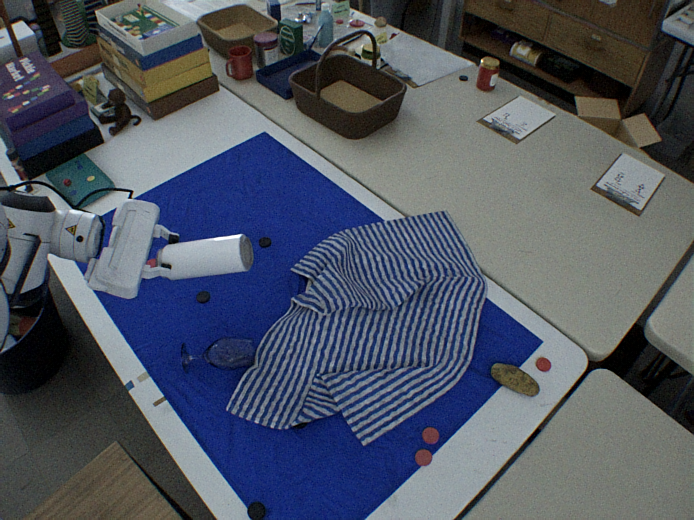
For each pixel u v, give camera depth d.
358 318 1.014
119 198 1.337
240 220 1.277
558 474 0.856
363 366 0.999
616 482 0.839
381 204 1.316
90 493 0.864
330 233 1.247
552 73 2.982
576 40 2.696
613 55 2.572
